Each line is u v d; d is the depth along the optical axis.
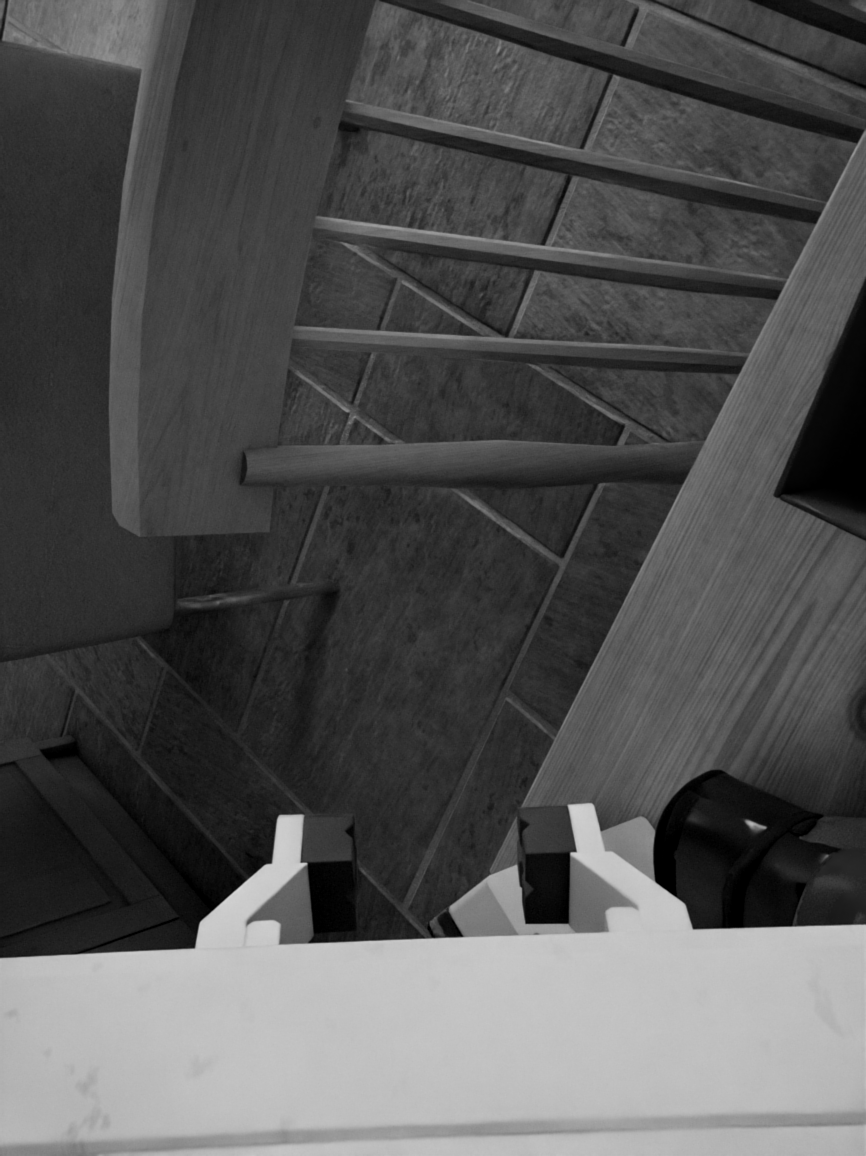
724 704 0.657
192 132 0.621
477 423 1.760
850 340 0.506
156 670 2.345
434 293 1.786
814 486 0.546
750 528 0.635
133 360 0.662
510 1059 0.197
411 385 1.833
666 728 0.683
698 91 0.758
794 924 0.559
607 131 1.566
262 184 0.656
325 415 1.959
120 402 0.673
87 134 1.538
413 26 1.746
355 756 2.015
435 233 0.736
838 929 0.220
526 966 0.213
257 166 0.649
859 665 0.606
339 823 0.261
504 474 0.801
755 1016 0.203
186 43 0.597
